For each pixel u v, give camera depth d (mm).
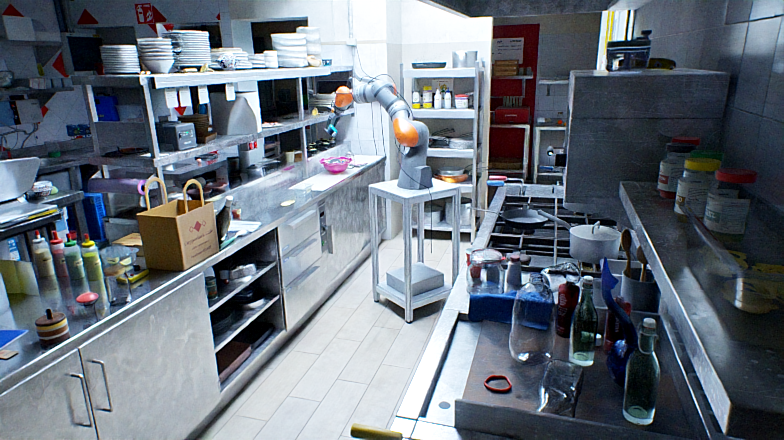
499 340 1631
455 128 5226
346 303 3896
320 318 3683
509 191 3422
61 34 5486
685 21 1887
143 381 2075
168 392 2219
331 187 3735
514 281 2021
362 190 4489
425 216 5166
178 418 2293
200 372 2417
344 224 4077
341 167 4098
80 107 5812
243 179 3481
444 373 1516
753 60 1206
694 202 1026
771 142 1073
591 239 2128
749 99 1211
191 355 2346
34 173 3355
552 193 3329
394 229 5321
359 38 4745
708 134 1367
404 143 3418
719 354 607
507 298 1747
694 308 715
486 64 4961
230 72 3026
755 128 1162
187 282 2285
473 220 4960
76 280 2225
